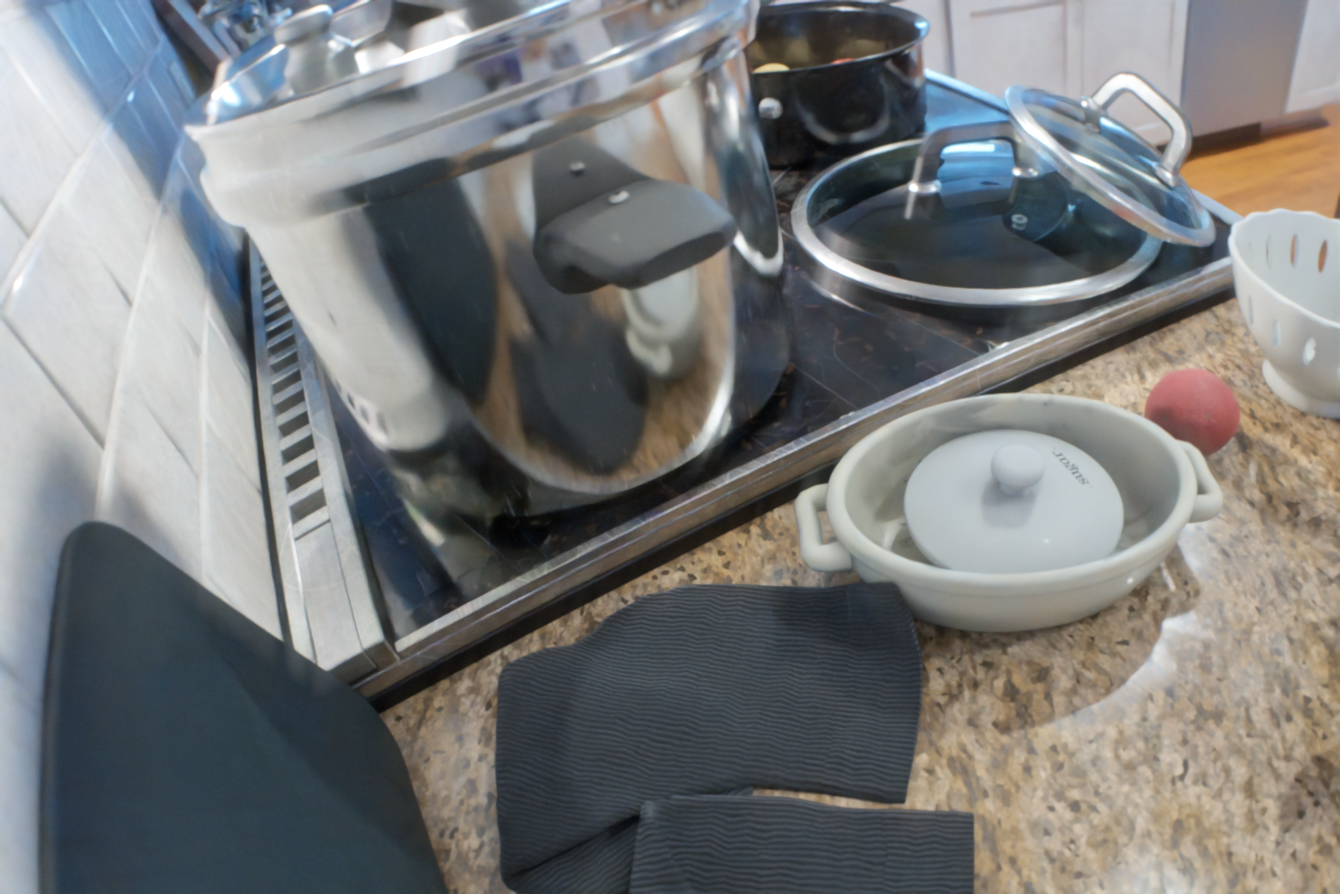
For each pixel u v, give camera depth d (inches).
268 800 10.23
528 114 9.78
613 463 15.18
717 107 11.93
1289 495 14.90
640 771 13.64
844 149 22.62
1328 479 14.96
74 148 14.03
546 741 14.00
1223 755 12.35
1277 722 12.45
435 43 12.61
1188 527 14.87
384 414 14.49
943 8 64.90
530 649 15.81
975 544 13.60
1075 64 73.70
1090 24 70.36
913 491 14.65
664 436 15.20
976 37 67.95
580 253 10.36
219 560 14.95
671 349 14.01
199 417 17.29
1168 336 18.00
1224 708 12.78
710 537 16.85
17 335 9.55
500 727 14.27
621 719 14.22
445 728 15.14
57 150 12.99
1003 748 13.14
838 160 23.08
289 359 21.76
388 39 14.19
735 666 14.64
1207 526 14.82
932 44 66.81
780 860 12.43
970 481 14.20
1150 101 16.70
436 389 13.50
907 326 17.95
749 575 15.90
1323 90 89.31
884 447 15.01
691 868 12.65
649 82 10.30
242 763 10.16
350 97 9.08
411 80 9.08
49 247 11.37
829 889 12.19
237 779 9.85
